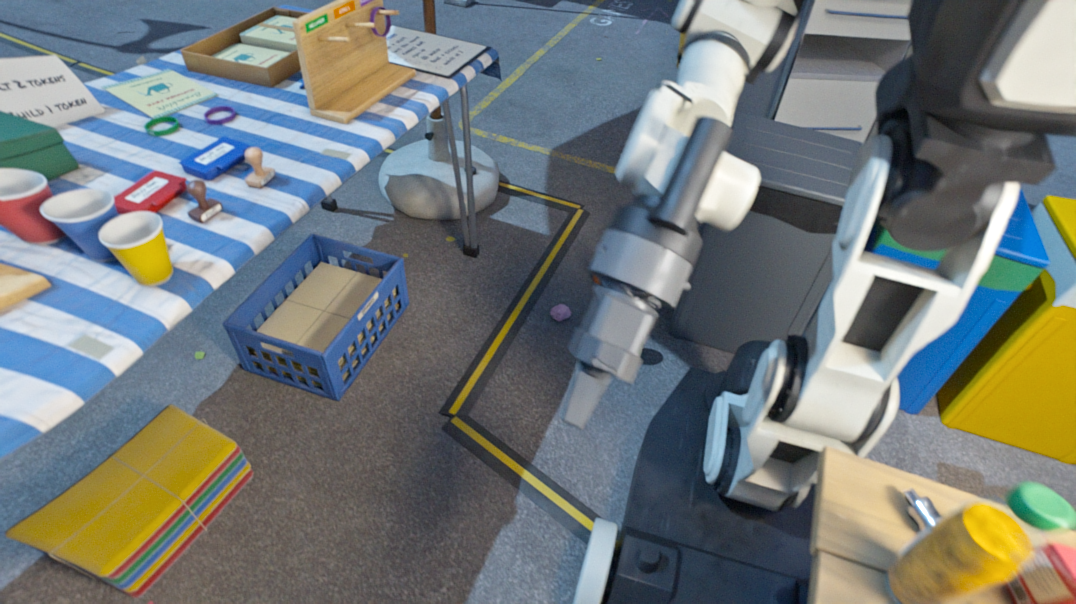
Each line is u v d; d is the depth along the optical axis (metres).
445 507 1.375
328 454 1.446
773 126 1.587
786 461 1.095
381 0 1.291
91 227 0.819
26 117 1.097
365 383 1.605
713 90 0.577
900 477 0.674
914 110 0.635
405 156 2.224
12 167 0.955
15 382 0.711
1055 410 1.498
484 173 2.202
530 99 2.889
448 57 1.475
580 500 1.414
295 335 1.561
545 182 2.381
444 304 1.843
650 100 0.546
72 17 3.142
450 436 1.509
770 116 1.974
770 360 0.893
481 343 1.741
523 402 1.602
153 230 0.842
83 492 1.169
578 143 2.625
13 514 1.285
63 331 0.770
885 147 0.677
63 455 1.378
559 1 3.972
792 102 1.941
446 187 2.111
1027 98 0.500
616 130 2.738
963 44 0.498
